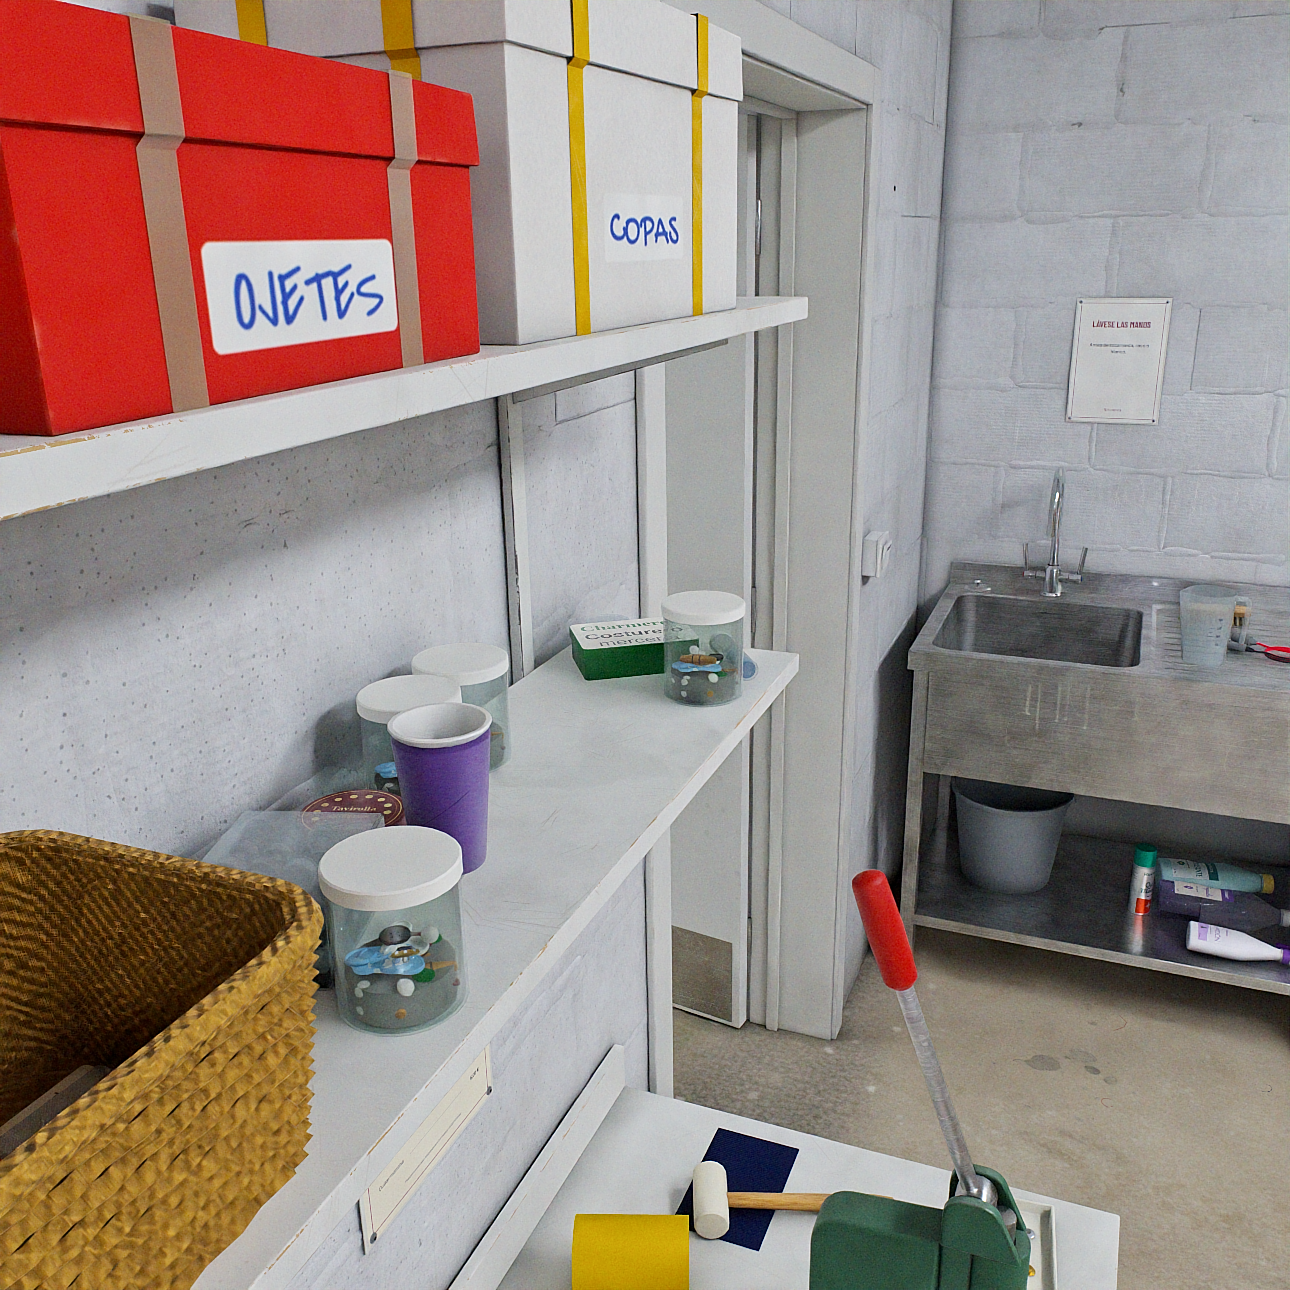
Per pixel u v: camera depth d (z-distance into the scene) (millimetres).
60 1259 401
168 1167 450
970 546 3267
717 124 841
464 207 567
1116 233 2902
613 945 1473
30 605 632
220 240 414
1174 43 2742
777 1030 2890
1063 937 2890
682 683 1061
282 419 439
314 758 876
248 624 794
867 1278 1014
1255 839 3217
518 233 619
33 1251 389
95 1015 594
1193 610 2922
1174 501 3038
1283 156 2729
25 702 637
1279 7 2648
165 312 393
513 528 1094
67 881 582
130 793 713
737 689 1098
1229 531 3010
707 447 2477
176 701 740
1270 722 2526
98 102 354
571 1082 1397
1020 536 3209
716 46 816
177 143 391
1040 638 3165
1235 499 2983
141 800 722
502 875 784
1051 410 3083
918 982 3065
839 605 2508
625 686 1110
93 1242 418
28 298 344
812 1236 1025
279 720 834
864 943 3163
